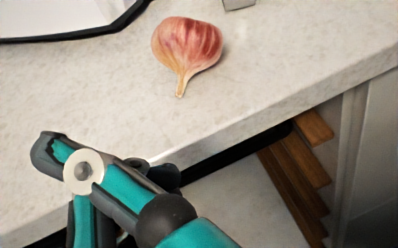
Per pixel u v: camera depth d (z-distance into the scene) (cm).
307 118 43.8
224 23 30.2
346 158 45.9
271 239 97.9
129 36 32.7
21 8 30.2
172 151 24.6
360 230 66.8
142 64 30.2
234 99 25.5
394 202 61.0
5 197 26.2
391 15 25.8
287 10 29.0
